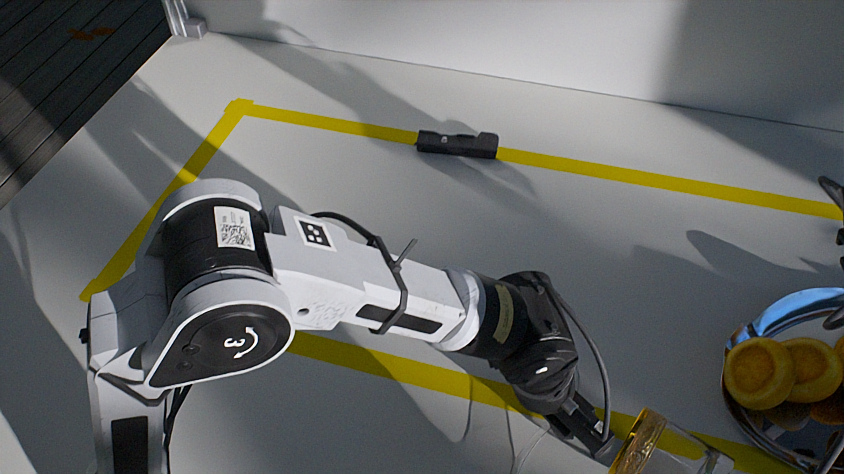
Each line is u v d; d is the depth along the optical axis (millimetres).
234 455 699
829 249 869
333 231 405
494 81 1121
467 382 751
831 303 804
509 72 1116
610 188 950
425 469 686
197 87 1124
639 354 771
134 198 953
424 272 447
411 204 936
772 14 927
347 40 1164
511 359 497
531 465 687
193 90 1119
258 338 349
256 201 391
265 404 737
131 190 964
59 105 2454
